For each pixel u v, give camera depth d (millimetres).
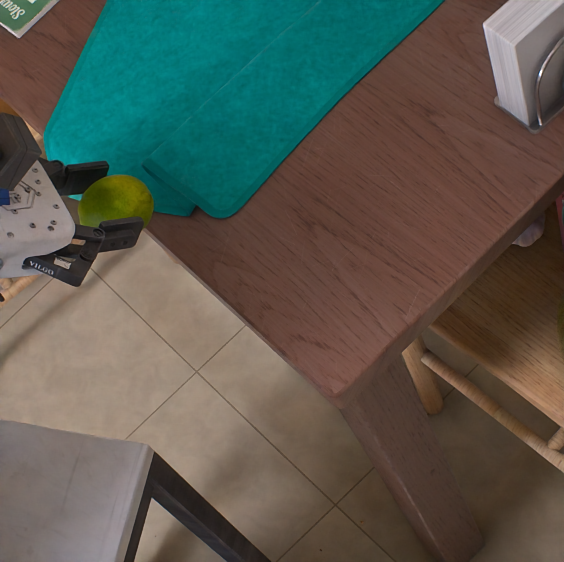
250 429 1946
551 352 1399
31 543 1078
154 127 1284
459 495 1567
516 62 1094
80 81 1334
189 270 1217
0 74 1369
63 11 1387
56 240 1043
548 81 1150
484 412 1869
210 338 2029
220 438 1951
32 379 2074
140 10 1357
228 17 1323
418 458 1394
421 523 1565
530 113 1166
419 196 1181
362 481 1868
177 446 1962
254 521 1880
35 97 1342
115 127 1296
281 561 1844
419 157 1199
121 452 1096
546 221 1469
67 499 1088
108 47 1345
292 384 1962
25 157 996
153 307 2078
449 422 1875
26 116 1335
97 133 1298
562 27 1106
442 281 1138
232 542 1306
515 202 1155
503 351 1413
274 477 1903
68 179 1124
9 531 1088
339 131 1232
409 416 1305
